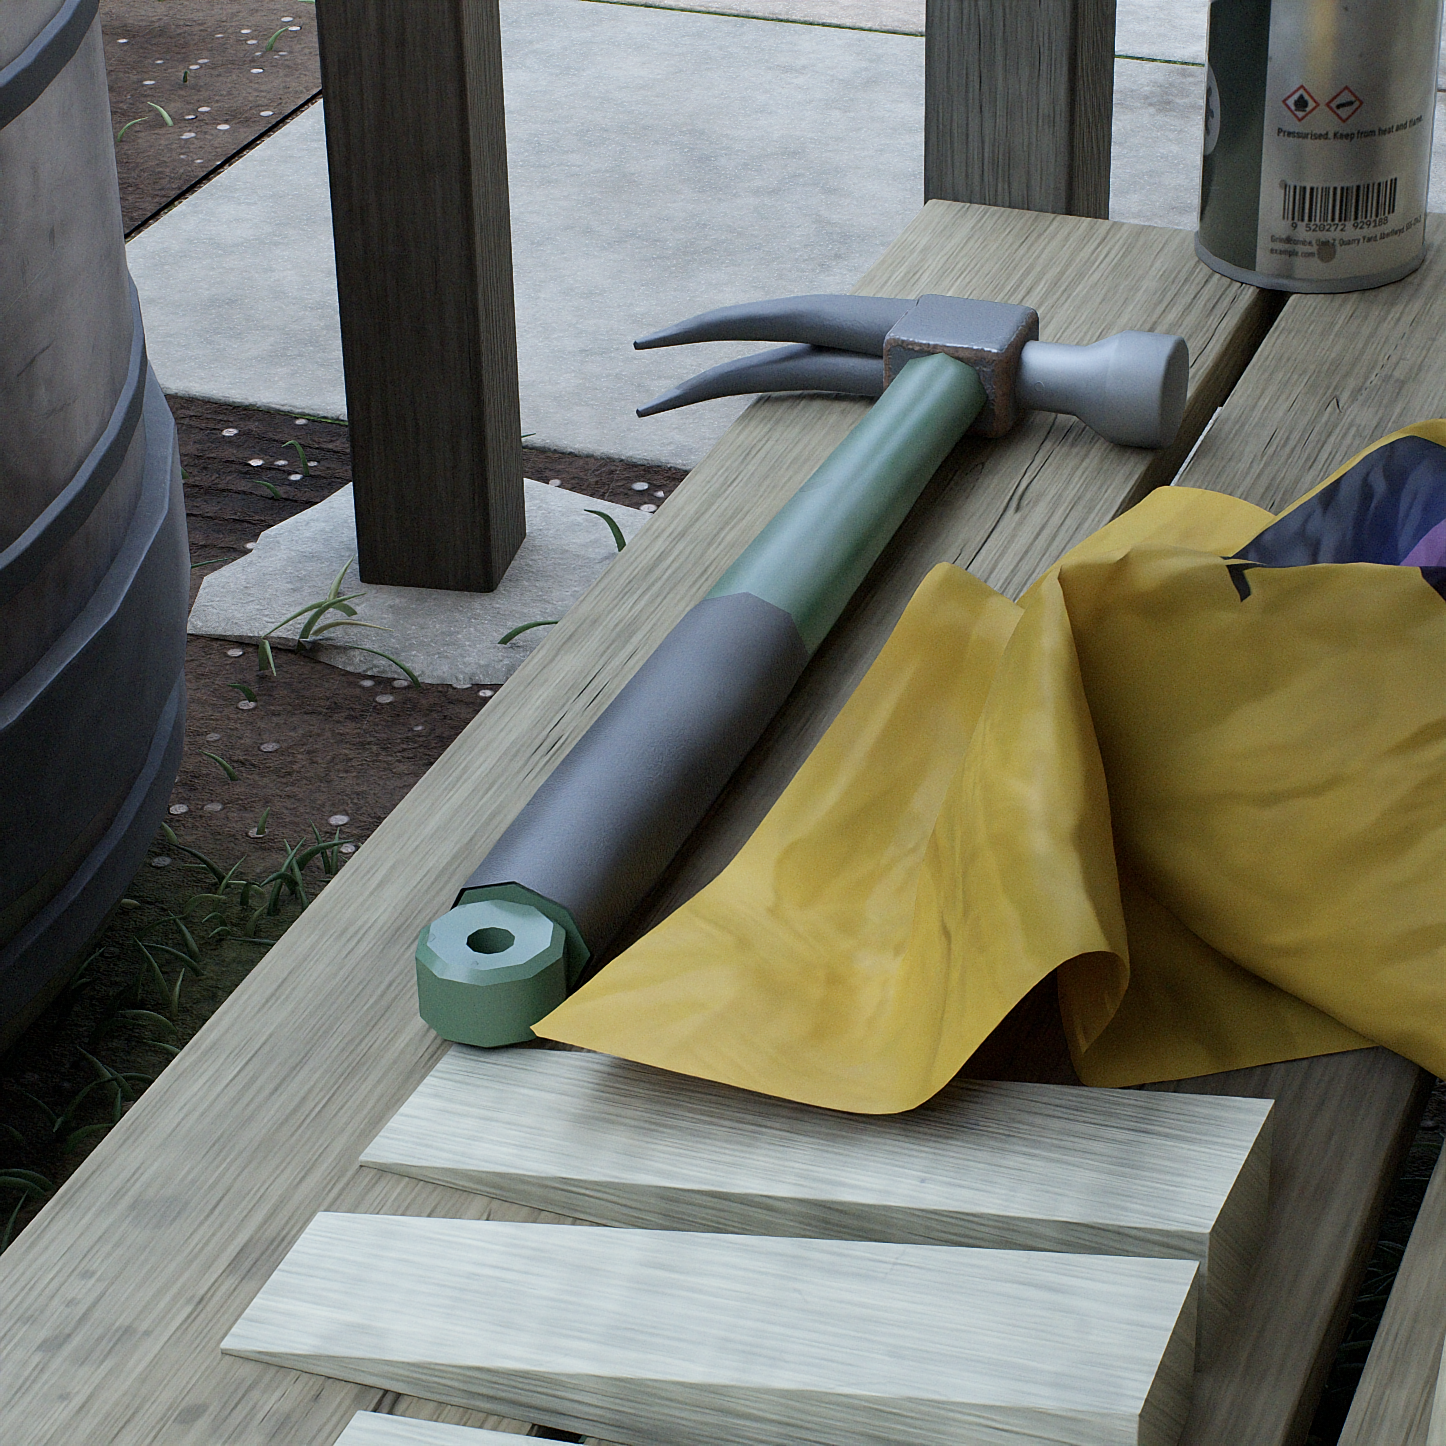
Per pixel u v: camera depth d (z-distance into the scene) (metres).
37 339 0.923
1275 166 1.002
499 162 1.247
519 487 1.312
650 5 1.864
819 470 0.874
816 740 0.807
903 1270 0.610
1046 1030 0.708
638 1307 0.615
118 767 0.982
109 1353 0.629
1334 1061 0.697
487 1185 0.664
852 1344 0.595
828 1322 0.601
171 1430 0.611
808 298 0.952
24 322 0.915
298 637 1.268
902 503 0.872
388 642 1.263
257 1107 0.691
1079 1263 0.603
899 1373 0.585
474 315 1.238
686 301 1.526
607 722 0.766
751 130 1.698
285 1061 0.704
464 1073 0.694
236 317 1.520
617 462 1.395
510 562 1.308
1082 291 1.021
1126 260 1.040
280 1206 0.664
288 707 1.237
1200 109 1.711
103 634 0.963
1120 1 1.851
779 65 1.774
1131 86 1.740
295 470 1.397
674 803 0.747
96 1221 0.661
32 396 0.924
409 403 1.258
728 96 1.738
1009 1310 0.595
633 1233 0.635
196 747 1.214
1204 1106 0.638
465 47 1.194
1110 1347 0.581
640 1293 0.618
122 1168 0.675
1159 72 1.756
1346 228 1.007
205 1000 1.084
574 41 1.809
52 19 0.919
